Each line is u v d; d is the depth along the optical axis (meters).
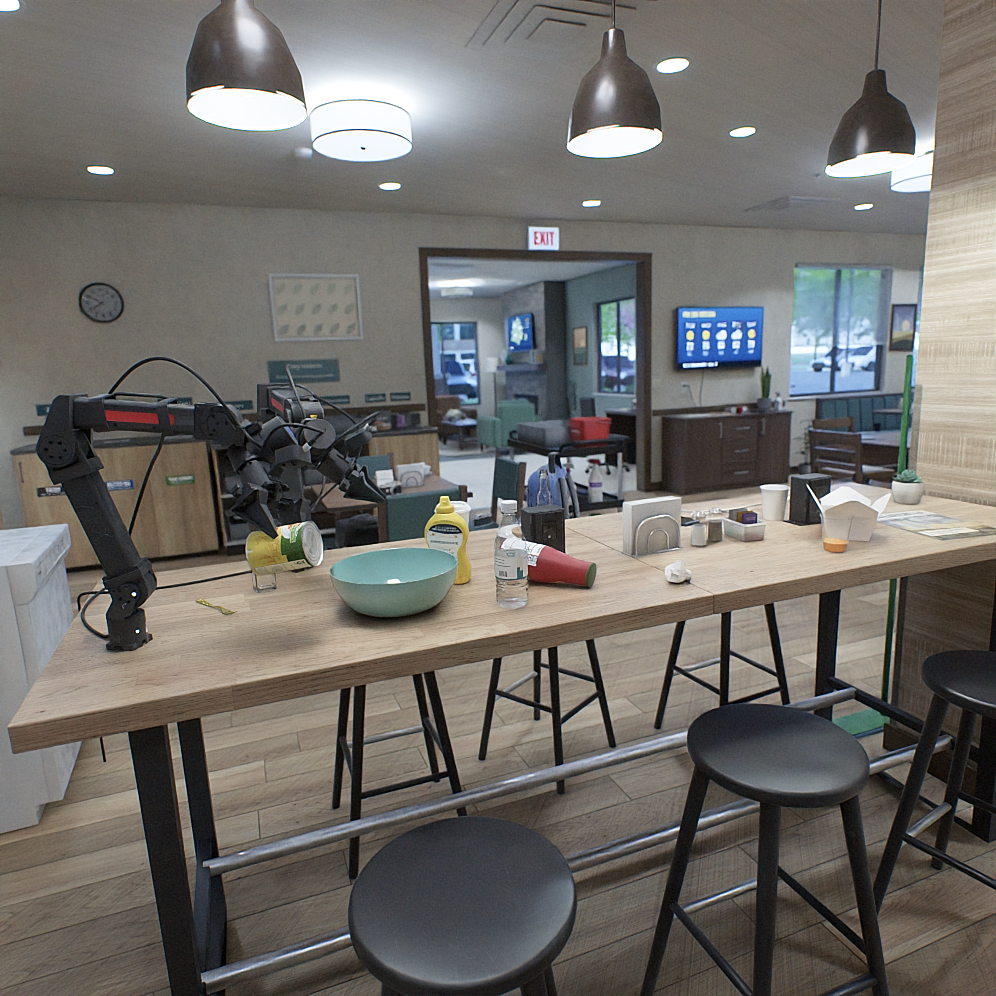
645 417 7.280
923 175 4.625
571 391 11.712
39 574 2.192
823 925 1.732
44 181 4.660
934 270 2.136
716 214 6.615
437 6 2.596
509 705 2.909
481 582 1.503
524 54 3.001
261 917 1.826
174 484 5.285
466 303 13.875
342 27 2.727
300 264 5.812
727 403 7.655
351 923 0.935
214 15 1.172
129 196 5.128
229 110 1.335
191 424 1.164
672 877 1.456
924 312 2.180
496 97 3.503
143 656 1.175
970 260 2.031
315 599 1.434
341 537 4.282
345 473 1.405
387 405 6.263
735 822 2.125
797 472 8.177
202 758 1.699
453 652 1.184
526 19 2.664
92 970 1.683
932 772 2.314
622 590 1.415
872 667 3.126
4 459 5.274
